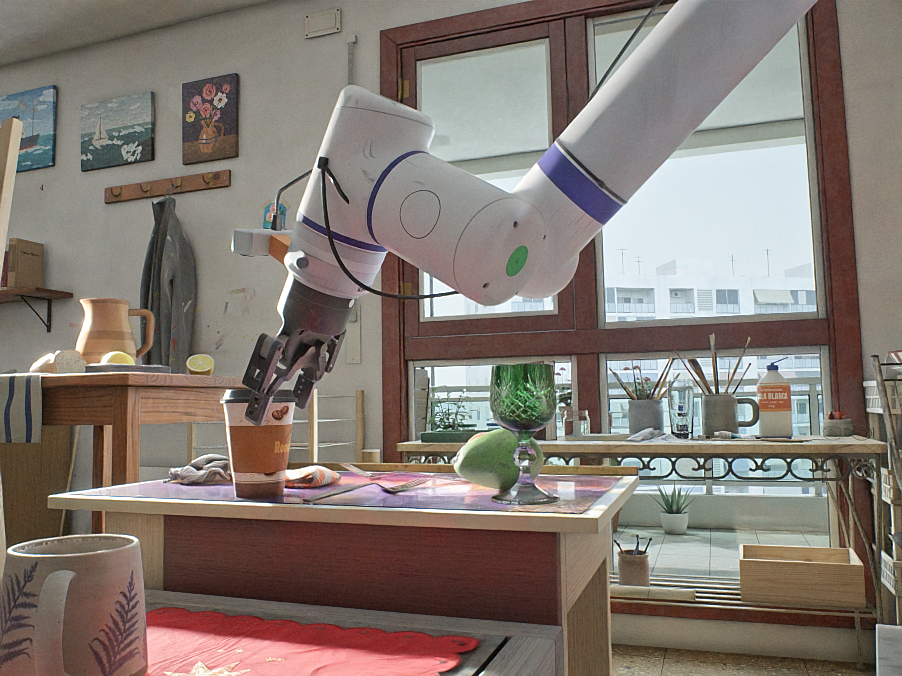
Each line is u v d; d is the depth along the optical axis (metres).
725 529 4.368
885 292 2.186
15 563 0.471
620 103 0.703
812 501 4.225
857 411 2.176
